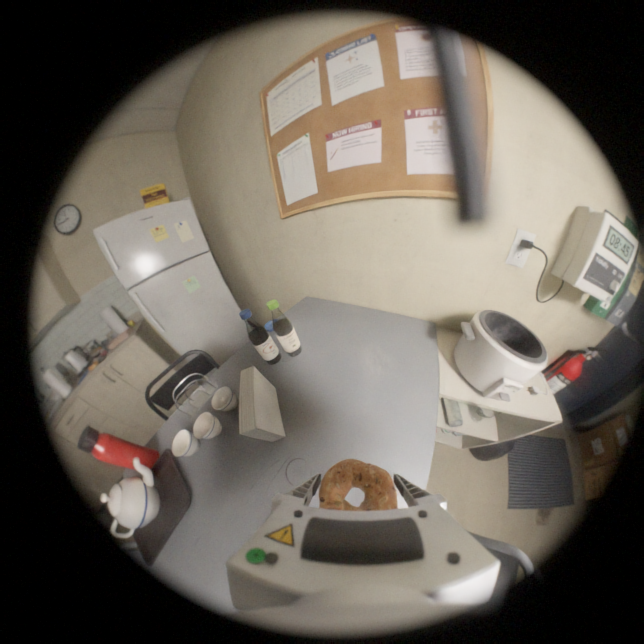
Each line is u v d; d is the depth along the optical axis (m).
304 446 0.232
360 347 0.451
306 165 0.334
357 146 0.245
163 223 0.409
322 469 0.194
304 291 0.804
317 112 0.186
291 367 0.407
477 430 0.374
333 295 0.712
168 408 0.336
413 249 0.397
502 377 0.201
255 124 0.239
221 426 0.249
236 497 0.131
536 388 0.193
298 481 0.175
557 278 0.154
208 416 0.240
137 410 0.398
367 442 0.231
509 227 0.195
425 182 0.247
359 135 0.218
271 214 0.550
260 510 0.121
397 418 0.263
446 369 0.357
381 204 0.351
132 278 0.340
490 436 0.332
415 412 0.265
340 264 0.575
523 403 0.197
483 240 0.261
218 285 0.916
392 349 0.428
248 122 0.231
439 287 0.426
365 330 0.516
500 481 0.291
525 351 0.214
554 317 0.201
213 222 0.810
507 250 0.231
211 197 0.628
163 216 0.390
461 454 0.518
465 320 0.435
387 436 0.235
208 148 0.344
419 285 0.463
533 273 0.207
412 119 0.140
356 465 0.112
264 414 0.215
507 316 0.269
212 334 0.951
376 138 0.211
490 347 0.222
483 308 0.370
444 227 0.305
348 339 0.486
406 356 0.399
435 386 0.306
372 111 0.155
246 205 0.569
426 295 0.471
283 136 0.267
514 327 0.255
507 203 0.165
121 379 0.326
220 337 1.026
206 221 0.852
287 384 0.360
